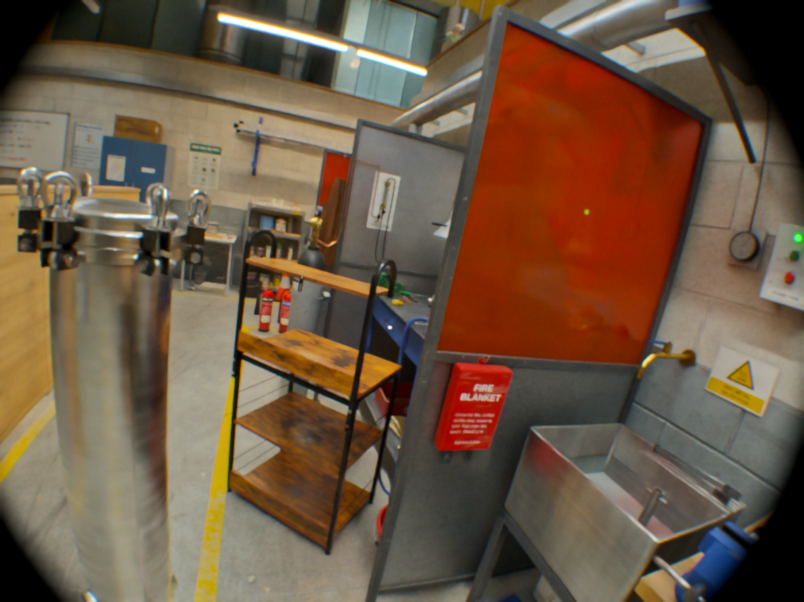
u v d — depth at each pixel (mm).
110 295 681
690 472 950
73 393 704
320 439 1656
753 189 1027
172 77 4708
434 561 1306
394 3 7423
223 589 1272
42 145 4417
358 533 1677
